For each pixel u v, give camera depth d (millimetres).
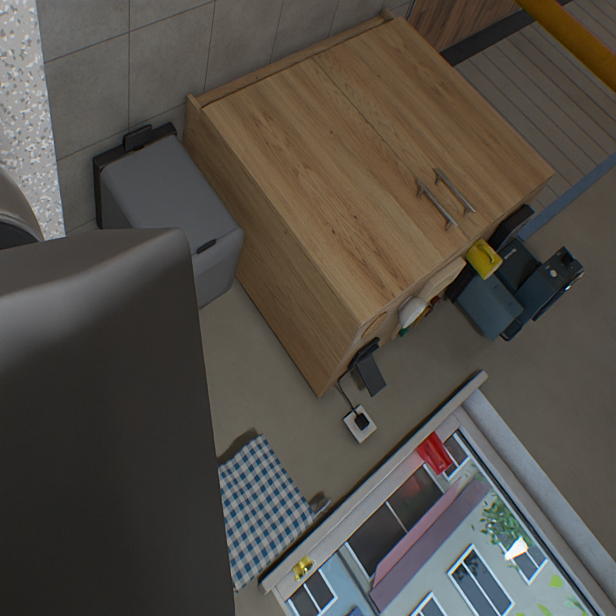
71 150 1704
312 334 1782
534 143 2708
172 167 1817
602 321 2281
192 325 72
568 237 2466
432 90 2066
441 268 1768
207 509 78
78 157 1743
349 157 1838
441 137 1957
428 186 1838
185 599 70
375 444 1875
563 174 2641
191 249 1685
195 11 1654
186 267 69
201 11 1669
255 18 1840
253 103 1878
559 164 2668
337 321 1641
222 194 1924
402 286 1635
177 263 66
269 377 1922
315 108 1917
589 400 2096
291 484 1655
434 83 2087
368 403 1939
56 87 1516
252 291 2007
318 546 1820
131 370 54
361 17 2233
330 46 2158
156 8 1556
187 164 1834
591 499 1915
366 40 2137
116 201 1751
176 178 1799
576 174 2656
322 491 1773
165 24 1614
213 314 1997
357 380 1973
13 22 291
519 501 2009
